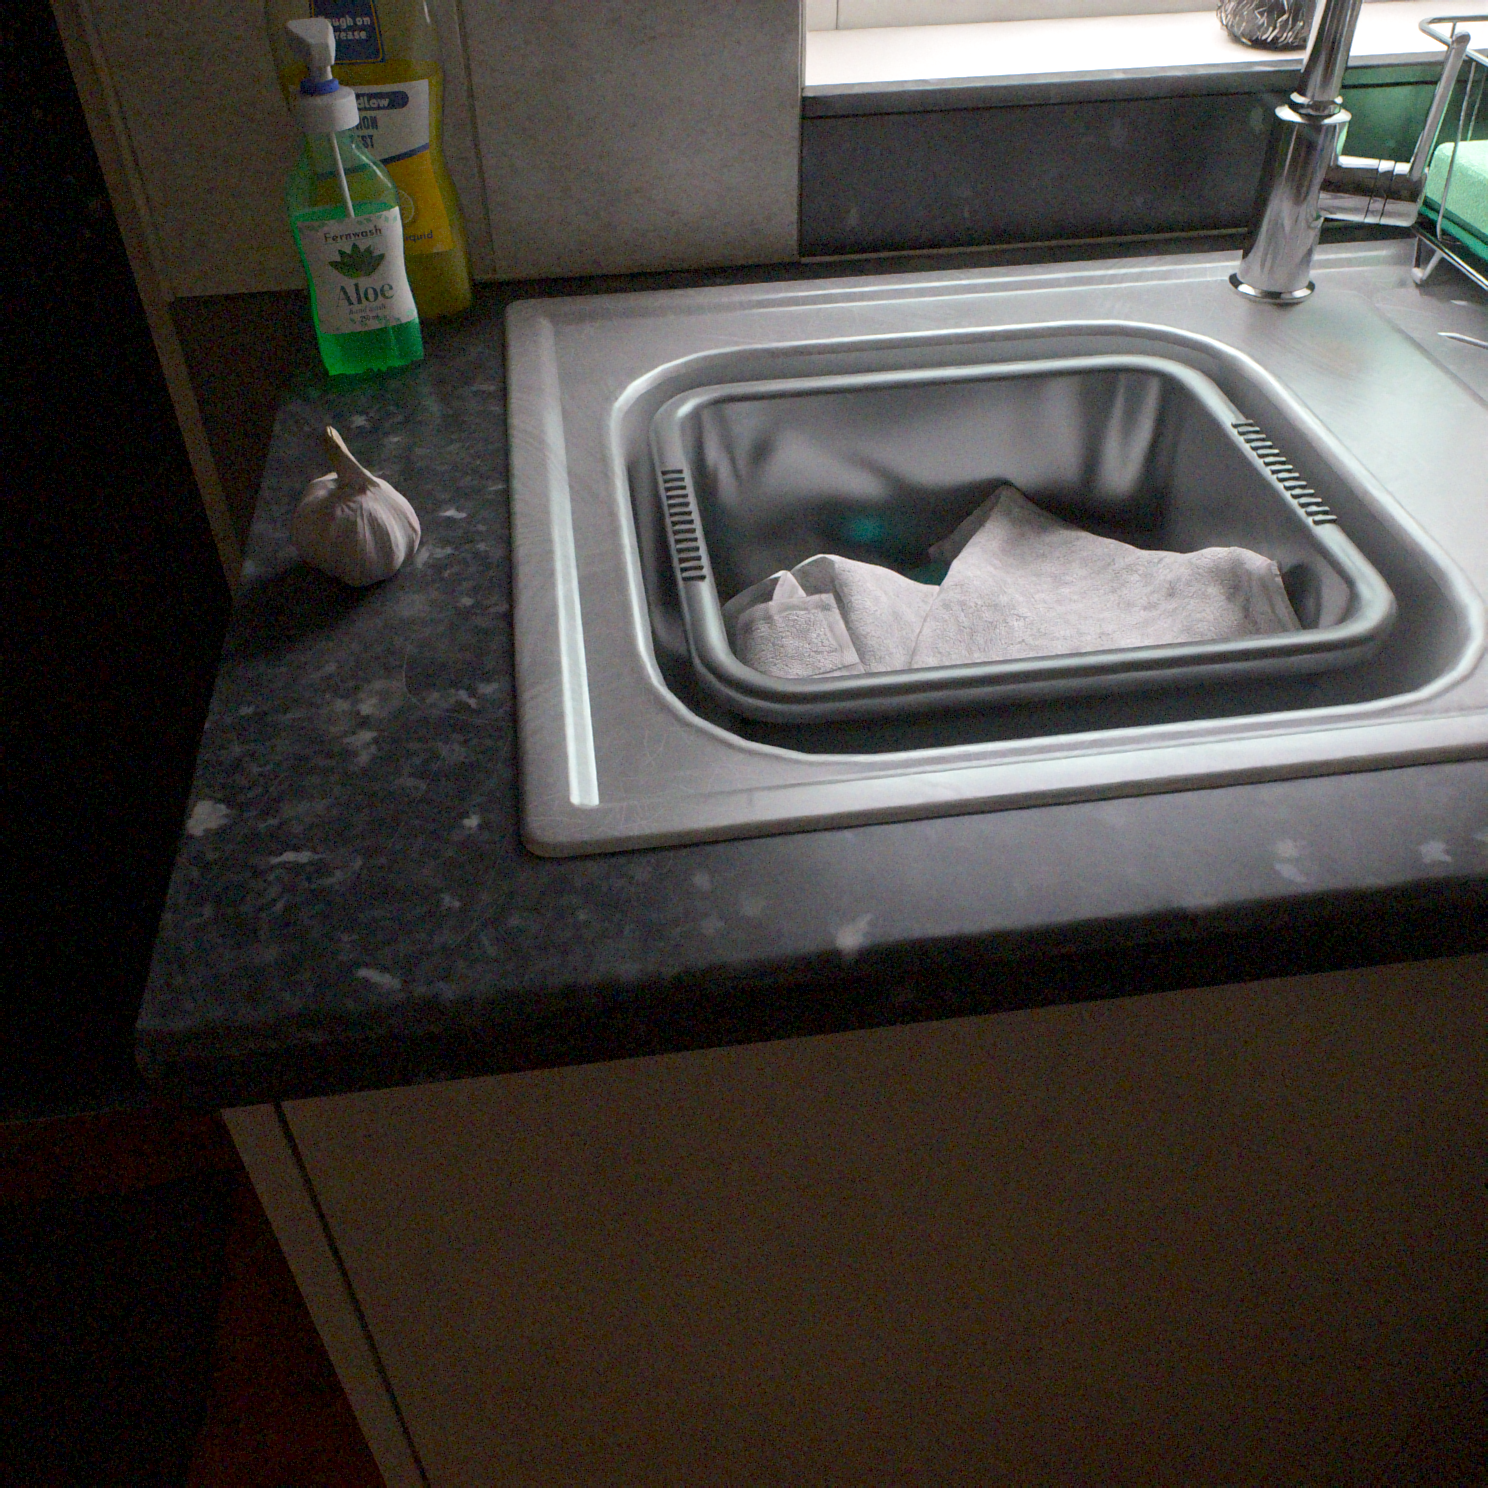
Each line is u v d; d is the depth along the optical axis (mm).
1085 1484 864
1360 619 630
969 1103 569
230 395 932
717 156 867
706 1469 768
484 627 615
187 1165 1447
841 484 842
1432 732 548
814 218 898
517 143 846
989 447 842
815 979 471
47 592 1099
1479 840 509
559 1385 679
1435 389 780
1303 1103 606
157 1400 1254
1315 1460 893
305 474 717
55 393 995
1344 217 835
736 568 861
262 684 586
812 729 627
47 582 1093
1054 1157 606
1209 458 783
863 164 880
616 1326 649
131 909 1333
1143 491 854
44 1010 1407
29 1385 1269
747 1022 480
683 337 840
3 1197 1421
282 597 634
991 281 884
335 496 615
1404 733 548
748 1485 791
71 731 1189
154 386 1002
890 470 841
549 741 550
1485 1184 678
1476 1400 865
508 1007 460
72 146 892
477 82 820
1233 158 912
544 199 870
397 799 532
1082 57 906
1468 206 856
